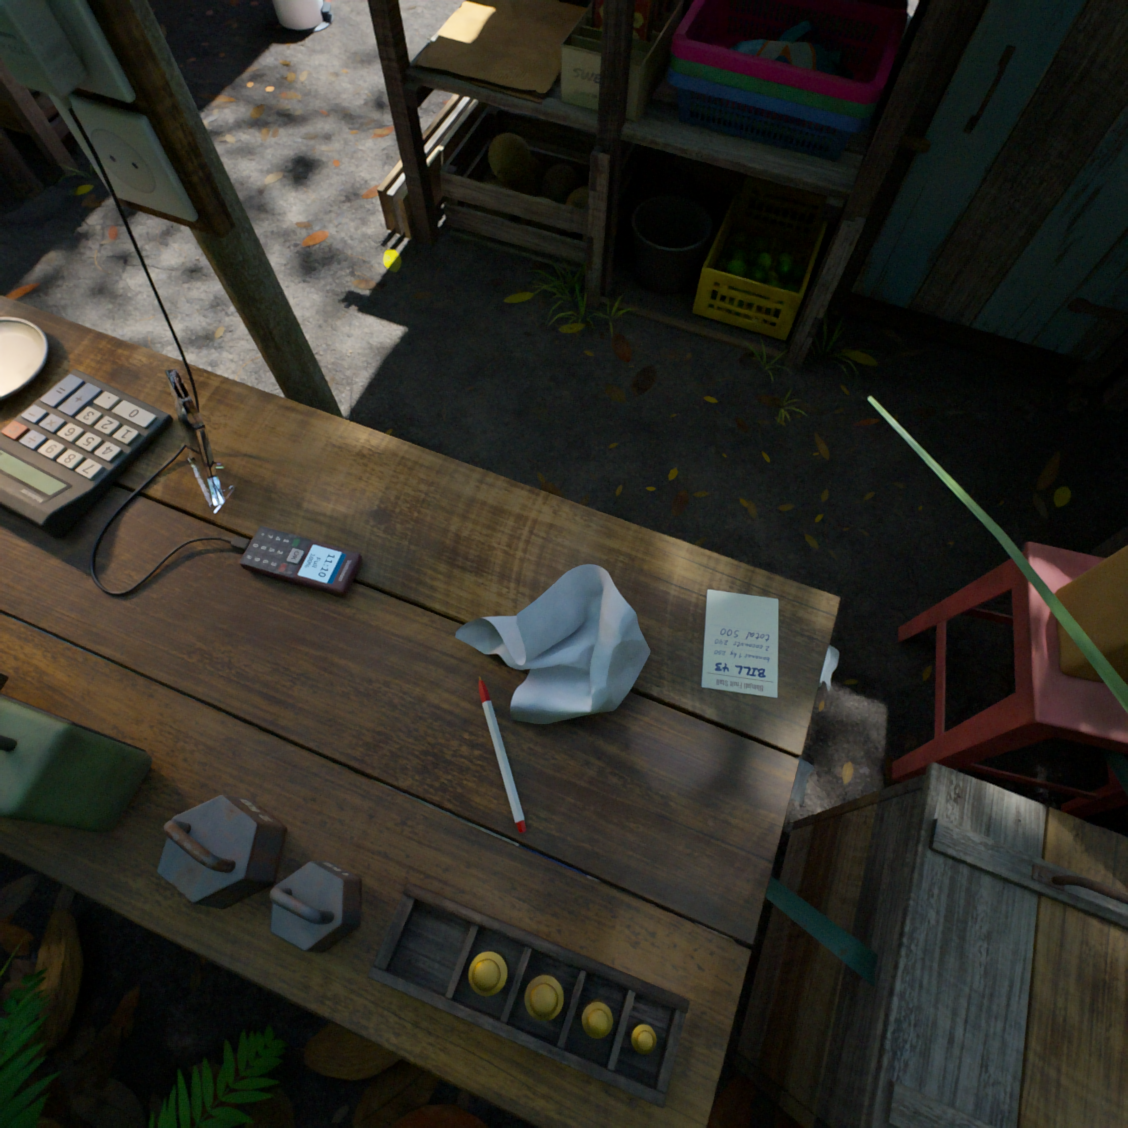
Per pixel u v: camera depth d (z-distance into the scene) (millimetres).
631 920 560
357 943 550
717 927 559
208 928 552
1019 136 1393
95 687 637
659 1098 488
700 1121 503
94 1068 1141
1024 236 1547
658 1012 526
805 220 1981
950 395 1807
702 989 540
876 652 1489
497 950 542
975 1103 673
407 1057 517
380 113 2294
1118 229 1464
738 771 614
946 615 1323
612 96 1457
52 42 450
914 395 1801
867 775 1374
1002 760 1392
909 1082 680
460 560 702
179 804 593
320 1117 1119
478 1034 524
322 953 546
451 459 756
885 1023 708
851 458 1713
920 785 828
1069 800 1359
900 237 1655
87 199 2078
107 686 638
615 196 1675
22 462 719
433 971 535
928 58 1195
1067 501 1665
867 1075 704
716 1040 525
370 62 2421
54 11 447
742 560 1582
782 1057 933
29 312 839
